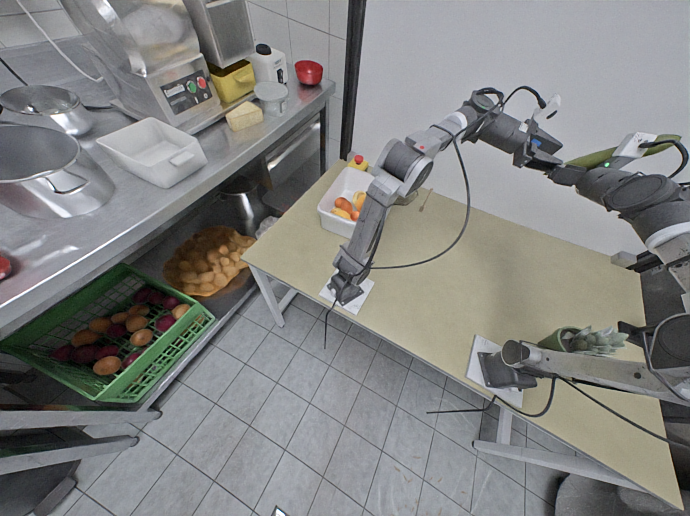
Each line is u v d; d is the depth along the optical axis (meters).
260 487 1.068
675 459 0.926
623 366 0.383
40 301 0.562
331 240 0.878
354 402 1.249
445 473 1.146
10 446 0.903
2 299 0.526
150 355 0.961
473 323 0.755
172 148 0.806
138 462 1.086
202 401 1.203
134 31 0.649
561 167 0.532
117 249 0.634
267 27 1.170
